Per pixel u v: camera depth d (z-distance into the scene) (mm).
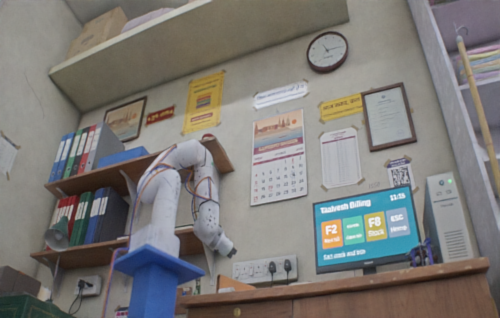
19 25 2576
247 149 2188
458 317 966
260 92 2356
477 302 962
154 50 2593
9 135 2392
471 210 1479
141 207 2324
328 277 1652
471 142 1357
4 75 2408
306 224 1818
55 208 2693
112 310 2050
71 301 2206
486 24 1761
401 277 1053
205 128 2409
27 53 2621
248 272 1772
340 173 1865
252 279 1748
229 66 2602
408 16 2155
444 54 1577
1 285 1877
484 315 941
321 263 1439
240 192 2068
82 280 2158
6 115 2388
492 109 1539
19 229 2372
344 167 1871
